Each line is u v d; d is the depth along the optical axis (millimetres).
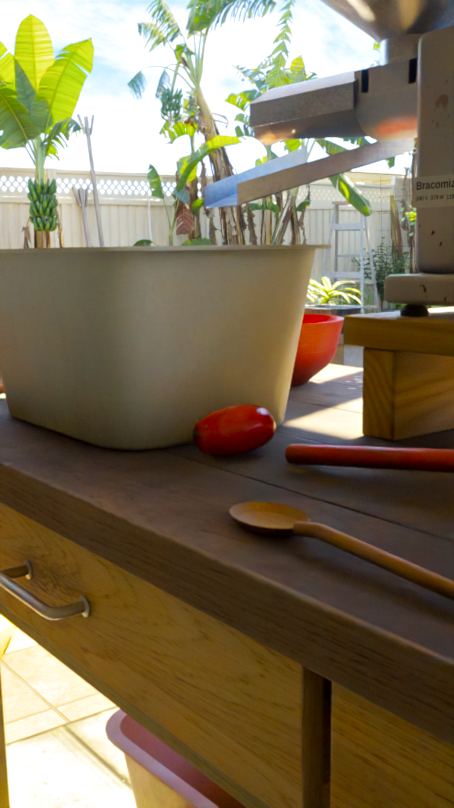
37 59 7699
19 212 8442
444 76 843
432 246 878
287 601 493
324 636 471
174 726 642
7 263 920
